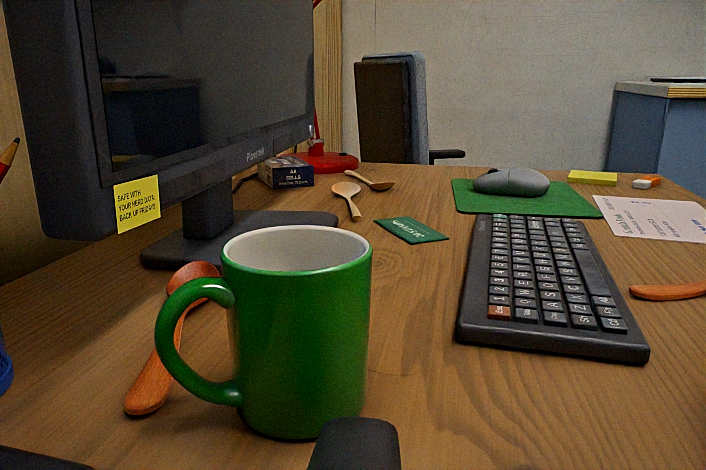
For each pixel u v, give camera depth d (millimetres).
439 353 362
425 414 298
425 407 304
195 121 416
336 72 1904
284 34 625
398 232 620
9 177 561
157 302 439
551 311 383
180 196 402
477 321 373
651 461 263
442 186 880
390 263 530
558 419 294
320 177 948
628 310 392
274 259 317
